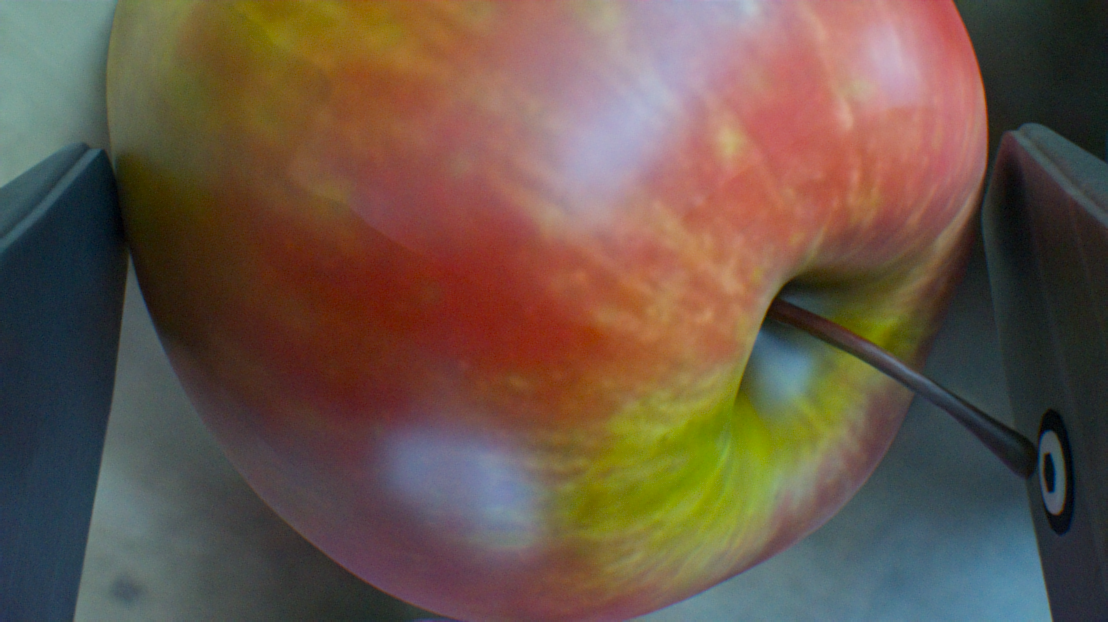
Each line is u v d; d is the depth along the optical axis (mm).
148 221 138
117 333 150
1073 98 224
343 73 125
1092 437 122
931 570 234
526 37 123
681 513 129
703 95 122
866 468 145
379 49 124
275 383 129
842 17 127
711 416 126
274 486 137
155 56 139
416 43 124
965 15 213
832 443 141
